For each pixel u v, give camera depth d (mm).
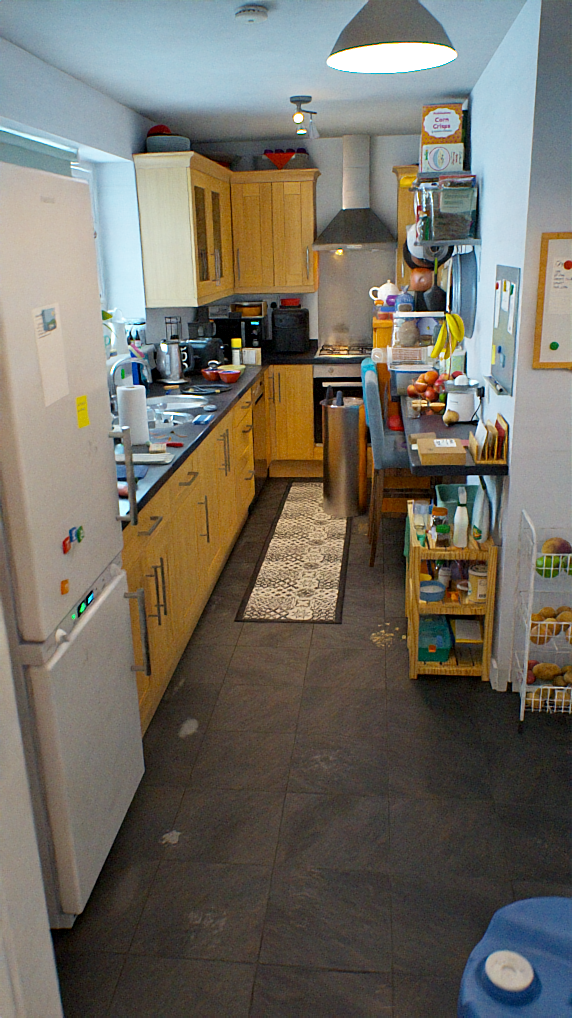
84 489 2019
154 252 4707
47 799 1931
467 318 3958
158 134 4787
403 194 5660
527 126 2625
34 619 1776
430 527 3324
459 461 2947
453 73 3765
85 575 2032
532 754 2760
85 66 3429
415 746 2821
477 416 3770
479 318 3793
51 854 2001
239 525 4654
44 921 1128
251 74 3672
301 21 2833
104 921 2117
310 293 6252
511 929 1268
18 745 1039
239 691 3201
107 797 2220
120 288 4778
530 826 2420
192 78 3725
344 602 3976
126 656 2378
